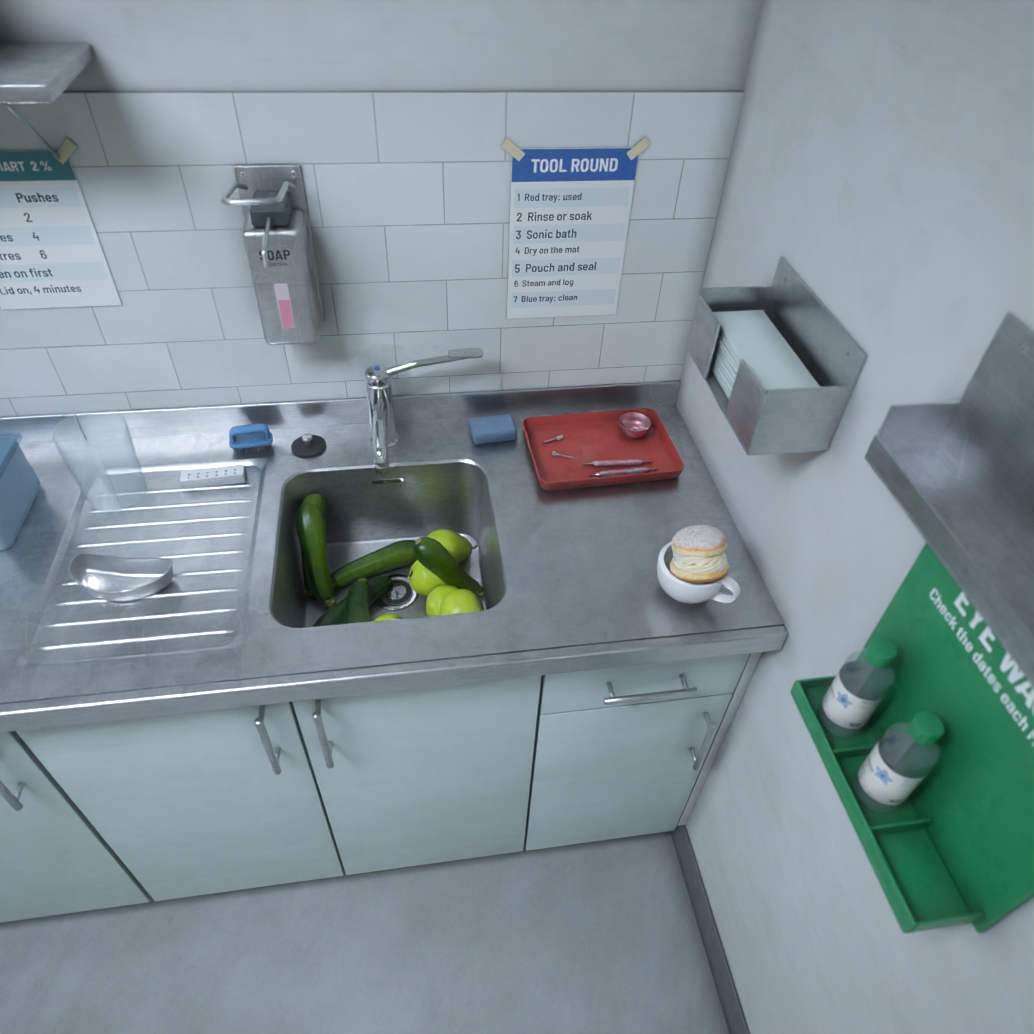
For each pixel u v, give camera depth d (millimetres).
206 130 1121
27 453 1419
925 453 821
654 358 1525
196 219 1207
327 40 1071
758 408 975
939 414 785
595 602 1215
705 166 1269
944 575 811
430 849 1637
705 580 1139
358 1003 1581
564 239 1319
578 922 1711
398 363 1445
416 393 1499
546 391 1536
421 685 1133
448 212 1259
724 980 1572
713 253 1362
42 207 1158
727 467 1373
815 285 1036
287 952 1644
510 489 1401
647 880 1782
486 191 1244
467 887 1755
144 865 1488
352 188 1209
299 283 1211
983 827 782
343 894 1733
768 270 1165
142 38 1037
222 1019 1552
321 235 1254
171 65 1064
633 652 1156
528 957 1656
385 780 1395
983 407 747
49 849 1387
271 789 1356
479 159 1207
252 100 1103
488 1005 1588
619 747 1442
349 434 1498
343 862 1617
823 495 1057
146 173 1149
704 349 1136
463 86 1137
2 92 889
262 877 1608
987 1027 813
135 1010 1557
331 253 1277
